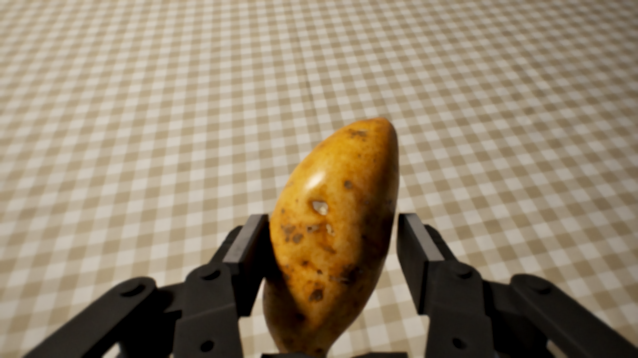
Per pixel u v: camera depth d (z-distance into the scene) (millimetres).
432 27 427
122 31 425
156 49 401
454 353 53
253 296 101
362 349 207
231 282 79
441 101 343
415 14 446
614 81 360
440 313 62
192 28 429
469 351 54
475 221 260
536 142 308
